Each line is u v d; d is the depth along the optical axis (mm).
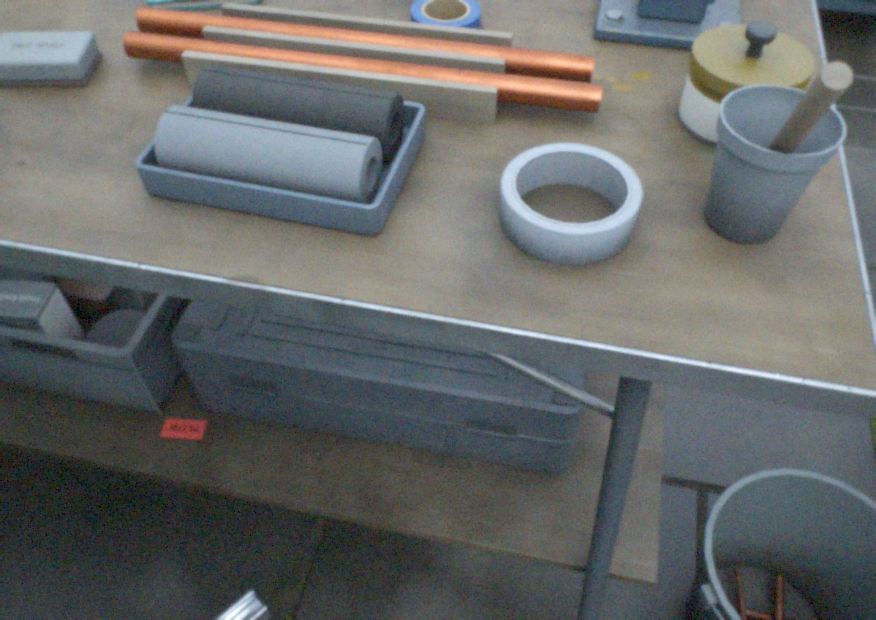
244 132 510
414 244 512
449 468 958
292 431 994
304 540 1207
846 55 2153
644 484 943
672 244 512
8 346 959
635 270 496
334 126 537
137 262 502
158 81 641
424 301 478
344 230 518
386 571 1175
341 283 489
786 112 493
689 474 1285
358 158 495
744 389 454
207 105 553
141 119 606
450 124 601
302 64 604
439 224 525
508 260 502
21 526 1223
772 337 459
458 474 952
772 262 501
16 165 567
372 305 477
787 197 473
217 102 551
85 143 585
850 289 485
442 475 951
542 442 896
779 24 703
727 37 575
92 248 510
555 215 531
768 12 718
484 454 945
